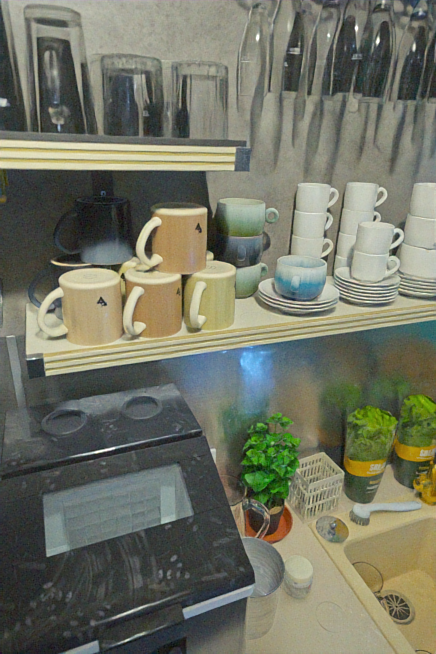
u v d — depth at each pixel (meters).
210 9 0.711
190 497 0.653
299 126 0.837
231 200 0.833
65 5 0.645
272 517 1.062
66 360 0.621
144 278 0.640
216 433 1.055
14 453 0.672
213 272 0.682
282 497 1.040
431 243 0.833
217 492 0.665
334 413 1.176
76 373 0.866
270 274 0.940
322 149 0.872
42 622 0.523
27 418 0.757
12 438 0.706
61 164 0.523
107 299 0.624
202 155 0.579
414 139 0.939
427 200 0.812
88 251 0.689
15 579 0.548
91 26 0.664
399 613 1.128
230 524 0.636
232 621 0.608
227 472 1.118
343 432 1.218
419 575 1.226
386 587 1.189
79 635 0.517
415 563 1.227
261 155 0.832
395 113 0.900
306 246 0.864
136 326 0.659
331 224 0.947
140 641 0.554
